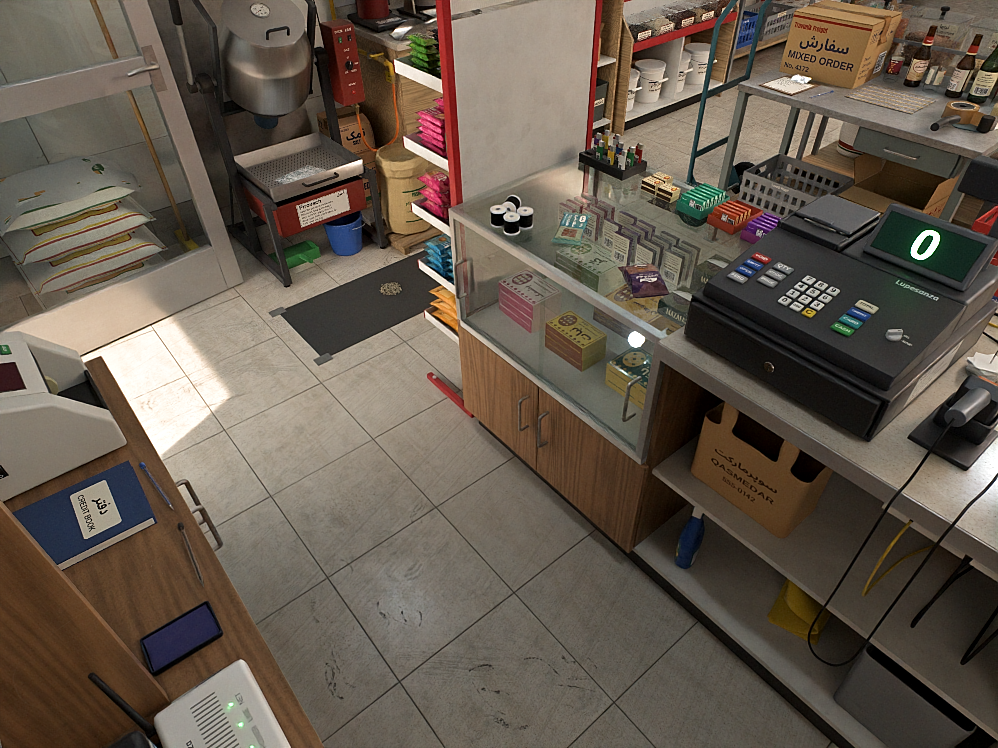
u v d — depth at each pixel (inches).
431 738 65.28
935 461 44.73
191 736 32.99
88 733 32.84
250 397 102.34
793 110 129.19
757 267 51.56
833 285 49.21
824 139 169.59
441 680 69.40
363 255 132.77
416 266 129.09
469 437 95.09
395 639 72.82
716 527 77.79
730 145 120.96
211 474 90.98
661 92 183.50
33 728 30.41
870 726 60.53
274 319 117.31
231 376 106.11
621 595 76.16
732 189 147.73
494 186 76.99
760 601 70.75
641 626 73.35
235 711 33.81
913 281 48.13
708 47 185.98
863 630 53.92
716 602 70.75
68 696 30.75
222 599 39.93
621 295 82.12
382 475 90.17
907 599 55.86
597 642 72.09
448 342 111.43
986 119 94.39
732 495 62.74
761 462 57.85
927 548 59.27
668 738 64.84
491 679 69.36
